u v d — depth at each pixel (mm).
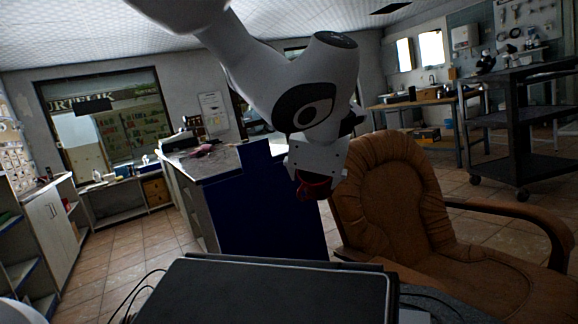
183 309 470
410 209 1245
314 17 4499
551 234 997
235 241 1522
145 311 495
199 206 2223
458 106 5132
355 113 539
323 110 433
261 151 1558
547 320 812
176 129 4790
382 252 1104
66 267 2671
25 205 2251
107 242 3526
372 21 5773
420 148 1301
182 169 1902
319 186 668
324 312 384
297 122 419
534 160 2659
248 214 1547
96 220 4307
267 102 409
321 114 436
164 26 258
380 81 6883
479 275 1053
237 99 5255
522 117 2360
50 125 4063
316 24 5001
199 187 2213
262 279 463
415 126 6619
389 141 1238
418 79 6215
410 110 5191
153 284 2341
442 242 1248
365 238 1073
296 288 428
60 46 3286
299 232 1709
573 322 799
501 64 4809
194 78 4871
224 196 1477
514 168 2296
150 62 4537
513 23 4499
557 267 1009
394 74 6713
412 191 1272
